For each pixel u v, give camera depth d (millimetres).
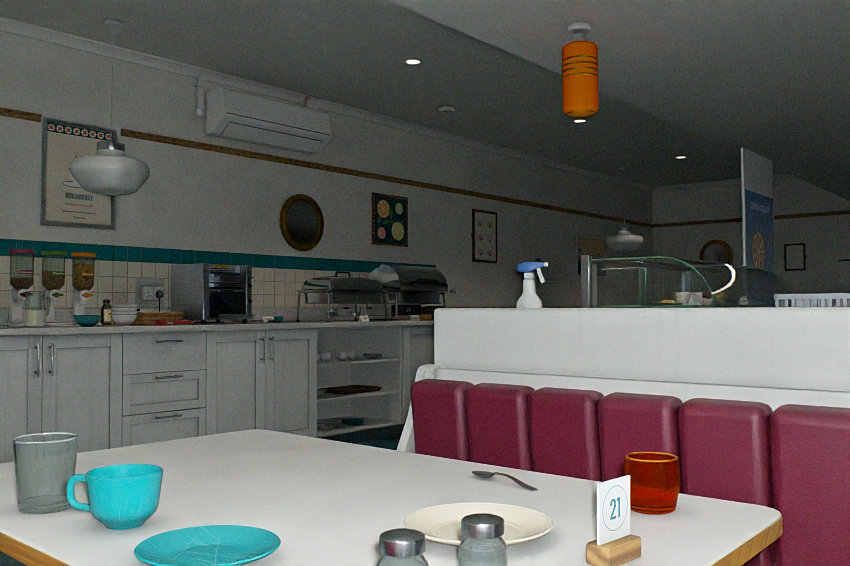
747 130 5529
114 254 5021
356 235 6671
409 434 2161
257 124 5642
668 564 797
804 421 1484
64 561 813
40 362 4067
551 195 9048
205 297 4988
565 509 1022
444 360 2303
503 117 6967
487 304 8057
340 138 6559
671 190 10885
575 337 2026
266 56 5248
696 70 4127
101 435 4317
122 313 4466
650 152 8533
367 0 4293
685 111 5000
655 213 11029
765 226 5111
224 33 4797
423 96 6269
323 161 6409
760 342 1725
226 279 5080
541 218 8873
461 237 7760
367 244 6768
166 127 5331
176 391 4679
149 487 926
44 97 4704
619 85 4418
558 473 1853
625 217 10444
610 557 782
